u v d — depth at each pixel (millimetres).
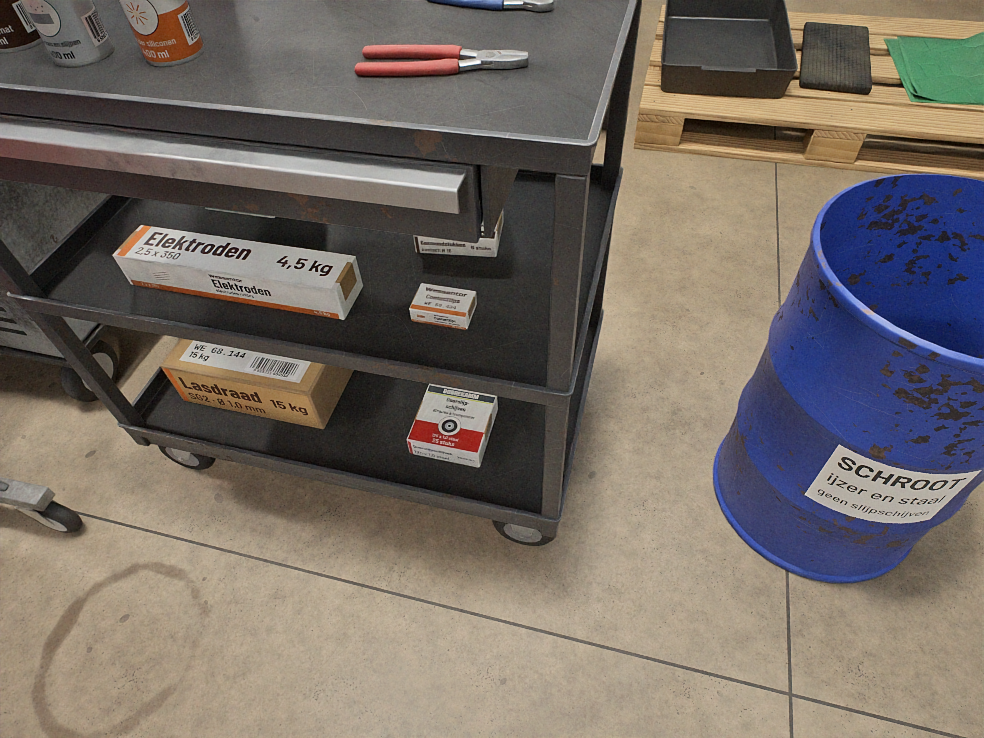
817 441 969
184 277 957
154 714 1112
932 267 1065
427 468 1165
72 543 1326
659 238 1848
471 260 1006
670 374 1531
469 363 871
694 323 1631
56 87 706
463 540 1288
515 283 967
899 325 1168
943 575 1197
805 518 1091
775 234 1834
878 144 2092
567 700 1094
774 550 1204
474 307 930
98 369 1122
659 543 1264
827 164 2015
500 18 764
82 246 1076
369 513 1336
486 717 1084
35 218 1257
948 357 744
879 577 1201
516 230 1047
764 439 1087
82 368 1092
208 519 1346
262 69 709
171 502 1376
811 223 1857
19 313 1289
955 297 1072
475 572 1245
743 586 1202
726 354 1561
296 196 669
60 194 1302
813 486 1028
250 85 687
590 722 1071
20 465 1456
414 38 740
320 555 1283
